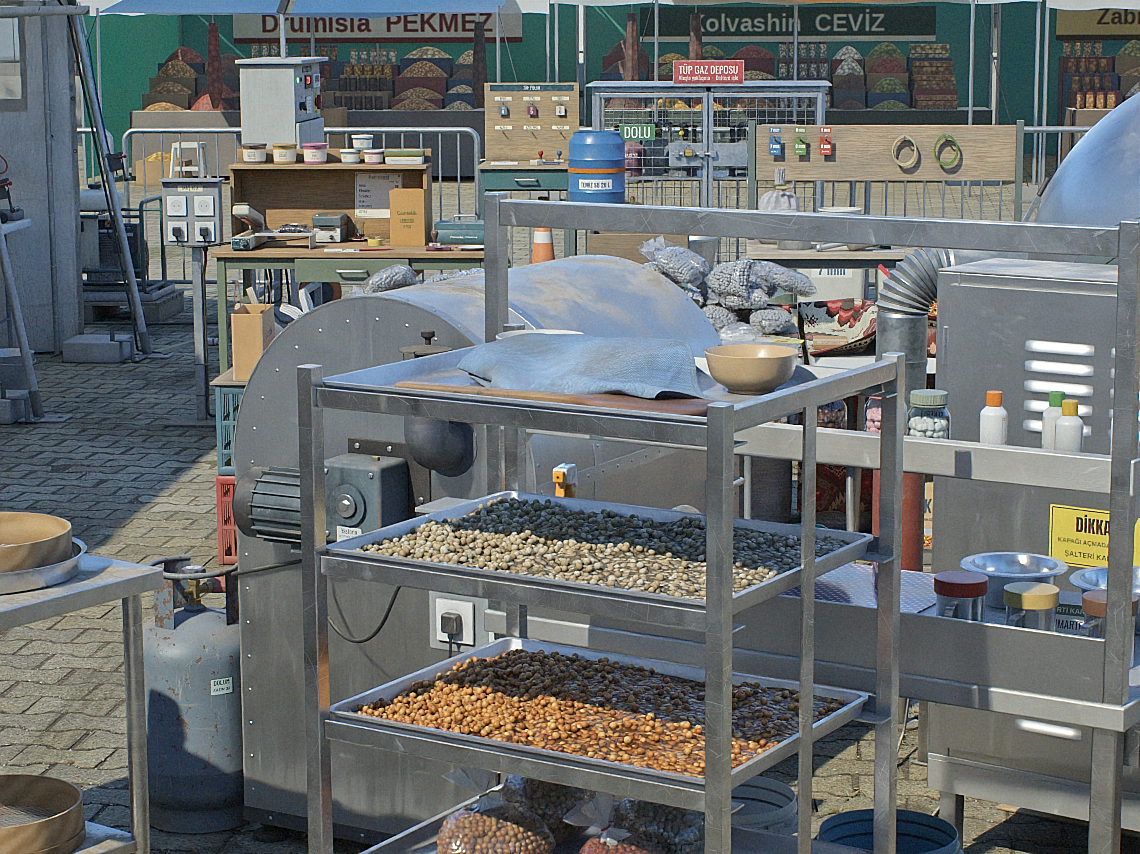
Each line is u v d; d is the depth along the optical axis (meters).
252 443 5.100
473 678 3.303
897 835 4.029
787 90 13.450
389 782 5.060
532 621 3.746
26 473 9.504
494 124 14.203
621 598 2.888
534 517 3.347
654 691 3.230
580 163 11.872
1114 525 3.219
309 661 3.117
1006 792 4.955
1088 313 4.681
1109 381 4.676
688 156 13.522
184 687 5.226
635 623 3.650
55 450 9.994
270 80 13.081
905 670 3.417
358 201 10.628
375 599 5.005
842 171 10.467
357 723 3.139
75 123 12.595
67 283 12.752
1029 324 4.759
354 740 3.110
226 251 10.138
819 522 8.322
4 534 4.227
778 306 8.088
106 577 4.070
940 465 3.343
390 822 5.075
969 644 3.358
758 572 3.007
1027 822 5.368
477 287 5.104
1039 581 3.756
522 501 3.441
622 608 2.858
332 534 4.891
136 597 4.117
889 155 10.441
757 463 8.284
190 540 8.276
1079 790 4.856
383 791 5.071
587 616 3.695
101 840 4.186
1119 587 3.228
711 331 5.576
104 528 8.475
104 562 4.181
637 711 3.141
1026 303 4.756
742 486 8.301
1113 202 4.979
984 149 10.407
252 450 5.103
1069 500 4.761
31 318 12.766
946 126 10.402
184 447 10.058
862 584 3.940
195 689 5.228
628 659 3.409
